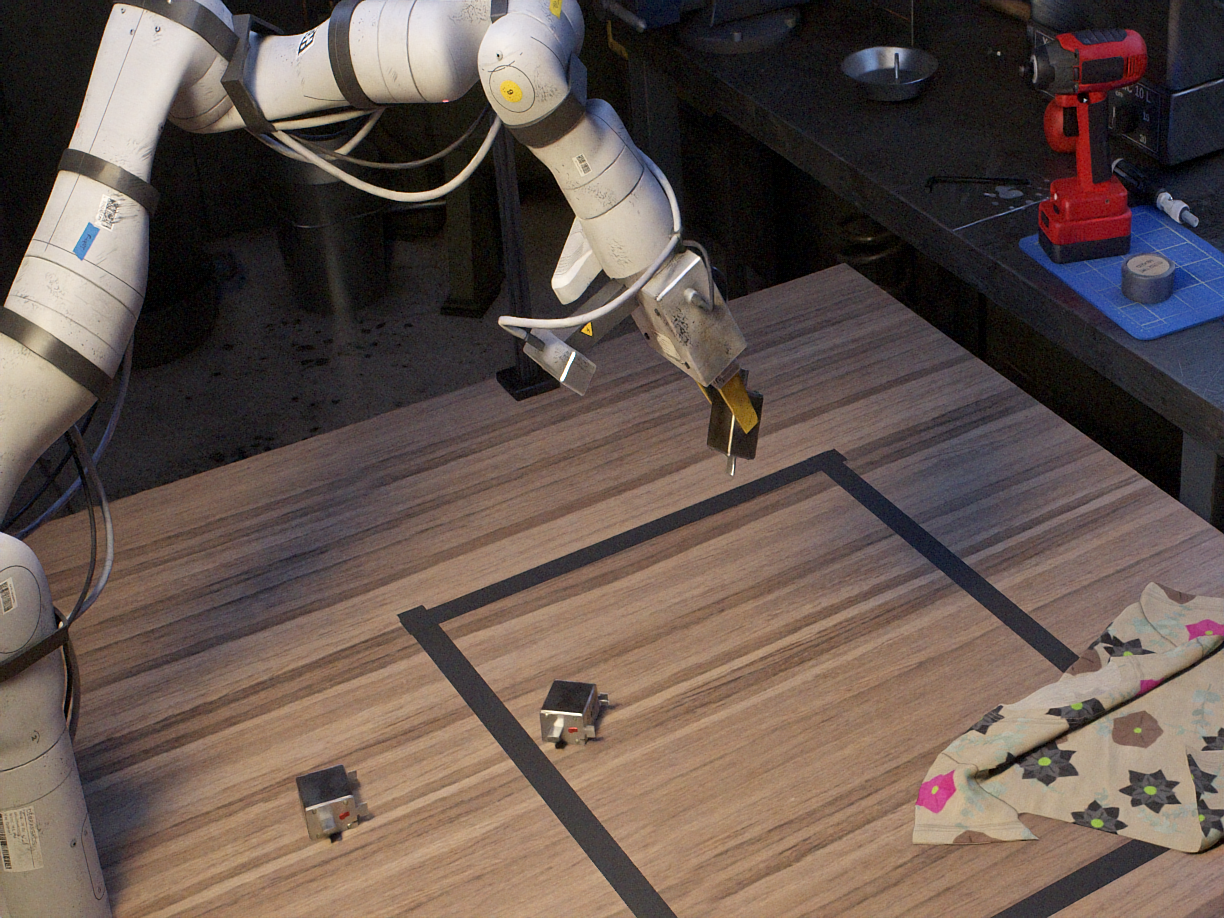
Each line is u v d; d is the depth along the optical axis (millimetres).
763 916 1809
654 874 1853
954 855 1872
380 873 1855
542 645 2129
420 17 1661
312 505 2343
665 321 1756
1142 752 1985
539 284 4844
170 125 4859
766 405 2524
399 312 4730
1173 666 2075
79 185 1663
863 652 2119
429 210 4996
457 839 1891
